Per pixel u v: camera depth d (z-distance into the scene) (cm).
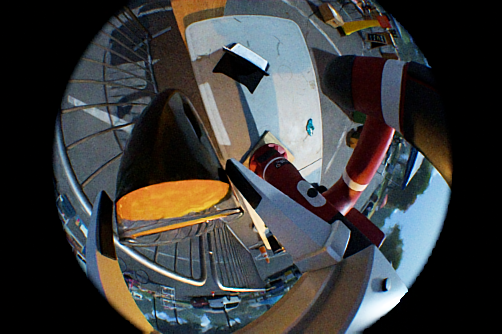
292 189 33.5
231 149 49.8
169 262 177.3
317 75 120.9
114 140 68.8
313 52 104.1
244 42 32.3
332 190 35.1
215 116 42.4
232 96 41.3
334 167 210.8
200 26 22.7
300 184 32.9
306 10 62.9
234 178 6.7
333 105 149.4
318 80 124.5
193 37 24.8
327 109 148.2
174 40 56.5
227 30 27.4
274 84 44.1
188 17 21.3
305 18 72.9
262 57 37.4
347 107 13.5
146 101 74.6
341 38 96.7
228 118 44.4
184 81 82.9
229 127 45.9
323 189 74.6
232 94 41.0
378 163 19.2
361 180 24.4
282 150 55.7
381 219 2905.1
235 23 26.3
